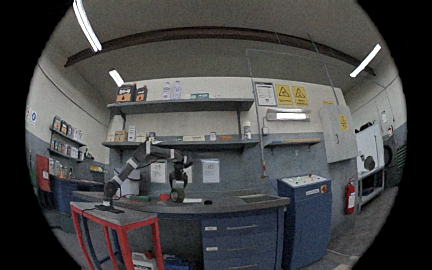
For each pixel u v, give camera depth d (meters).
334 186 1.627
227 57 3.252
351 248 0.875
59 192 1.666
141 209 0.890
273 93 1.920
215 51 3.066
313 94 1.977
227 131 1.752
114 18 1.848
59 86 2.163
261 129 1.771
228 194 1.549
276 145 1.639
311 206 1.181
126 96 1.592
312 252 1.036
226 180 1.607
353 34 1.966
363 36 1.844
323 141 1.789
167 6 1.920
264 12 2.097
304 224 1.132
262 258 0.865
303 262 1.004
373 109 3.113
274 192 1.592
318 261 1.020
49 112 1.900
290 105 1.895
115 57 2.804
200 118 1.777
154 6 1.866
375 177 2.576
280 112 1.815
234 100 1.580
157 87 1.860
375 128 2.527
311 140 1.629
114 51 2.628
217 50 3.040
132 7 1.760
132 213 0.709
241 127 1.774
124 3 1.620
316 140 1.633
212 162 1.647
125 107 1.553
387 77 2.133
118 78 3.033
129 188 1.226
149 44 2.680
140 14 1.953
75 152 2.755
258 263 0.852
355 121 4.069
